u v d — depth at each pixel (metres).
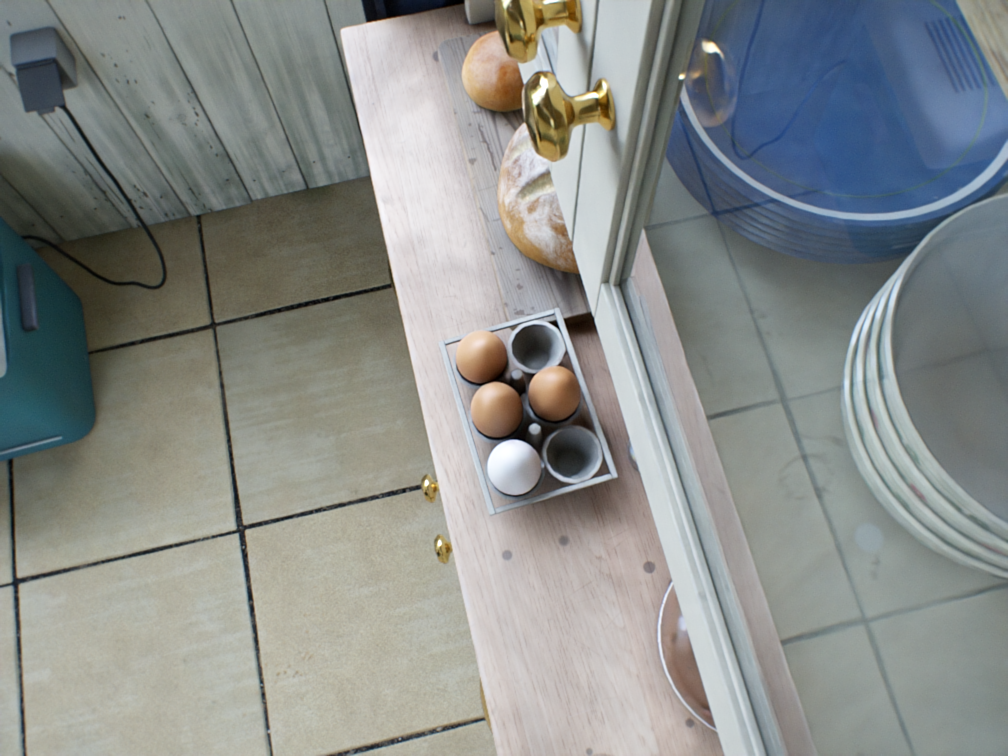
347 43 0.935
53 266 1.820
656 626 0.666
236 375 1.731
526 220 0.775
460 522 0.761
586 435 0.756
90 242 1.837
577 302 0.809
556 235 0.765
